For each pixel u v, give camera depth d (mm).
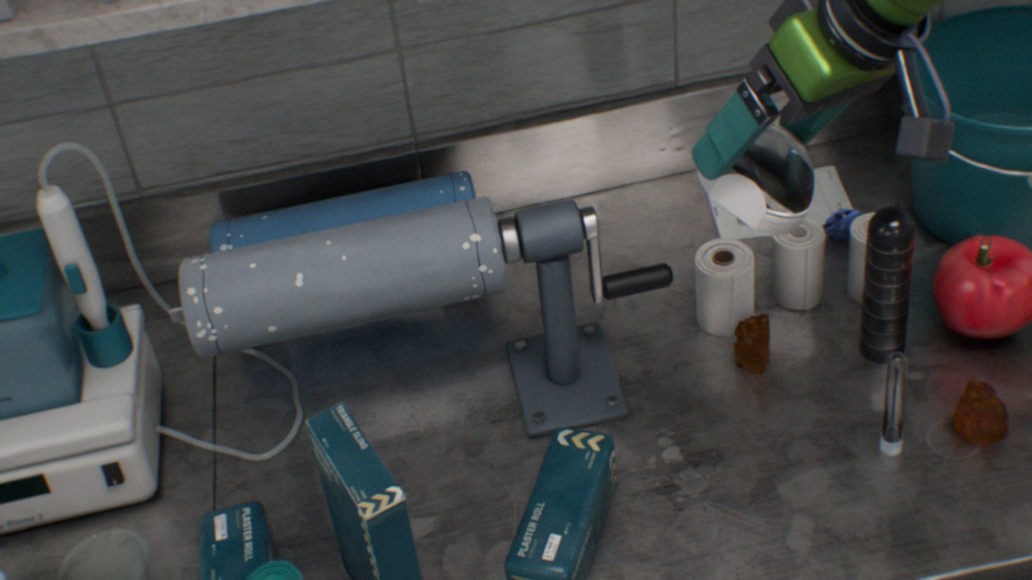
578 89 1484
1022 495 1155
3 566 1228
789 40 864
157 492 1271
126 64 1373
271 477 1268
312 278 1153
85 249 1203
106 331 1241
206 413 1343
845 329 1327
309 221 1385
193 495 1263
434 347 1377
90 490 1234
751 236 1450
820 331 1329
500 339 1374
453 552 1175
